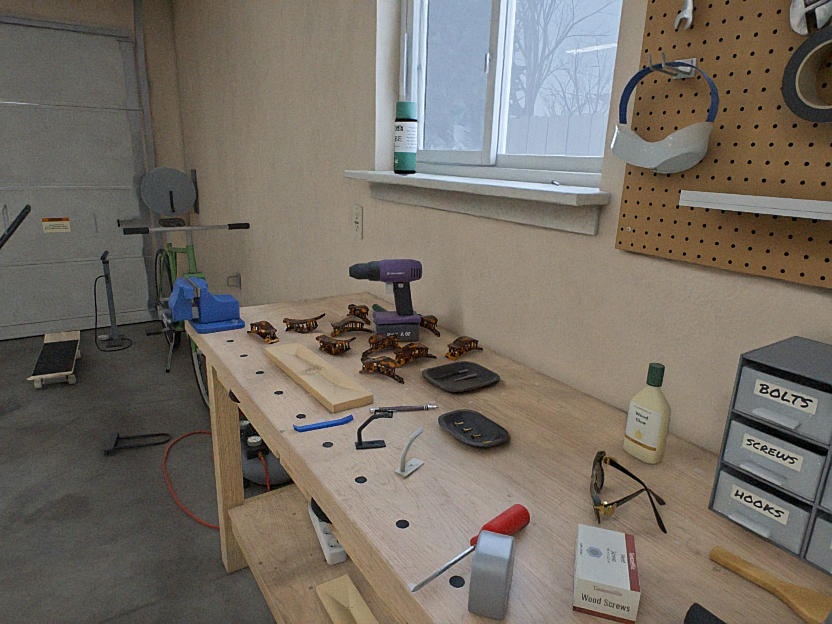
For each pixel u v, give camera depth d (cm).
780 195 78.4
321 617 134.5
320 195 217.6
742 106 81.1
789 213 69.1
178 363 352.2
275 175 257.6
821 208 66.2
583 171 122.8
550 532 72.5
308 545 158.9
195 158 389.8
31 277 380.4
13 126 354.4
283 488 187.8
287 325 147.9
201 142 369.1
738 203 74.1
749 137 80.8
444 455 90.2
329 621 133.5
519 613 59.5
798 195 76.5
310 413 103.1
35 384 307.2
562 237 116.2
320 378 114.4
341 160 198.2
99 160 385.2
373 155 178.5
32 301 384.2
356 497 78.5
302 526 166.8
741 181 82.5
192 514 206.8
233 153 310.1
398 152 157.9
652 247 96.3
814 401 65.2
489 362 131.3
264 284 293.2
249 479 217.7
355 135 187.0
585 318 113.9
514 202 125.3
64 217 382.3
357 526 72.6
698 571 66.4
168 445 255.6
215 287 389.3
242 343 138.9
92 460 241.6
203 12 324.4
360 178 167.3
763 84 78.4
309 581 145.6
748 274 85.7
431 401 109.7
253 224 295.9
